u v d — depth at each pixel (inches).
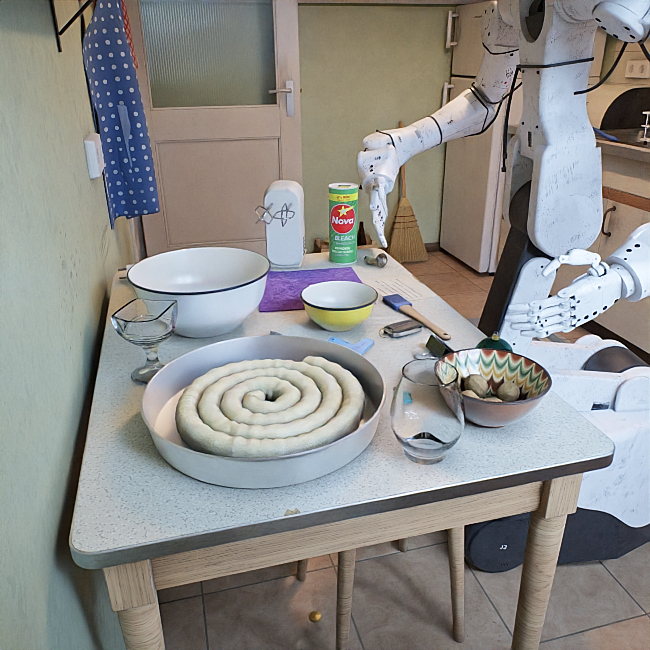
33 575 21.47
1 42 26.03
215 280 46.39
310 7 126.92
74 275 37.58
